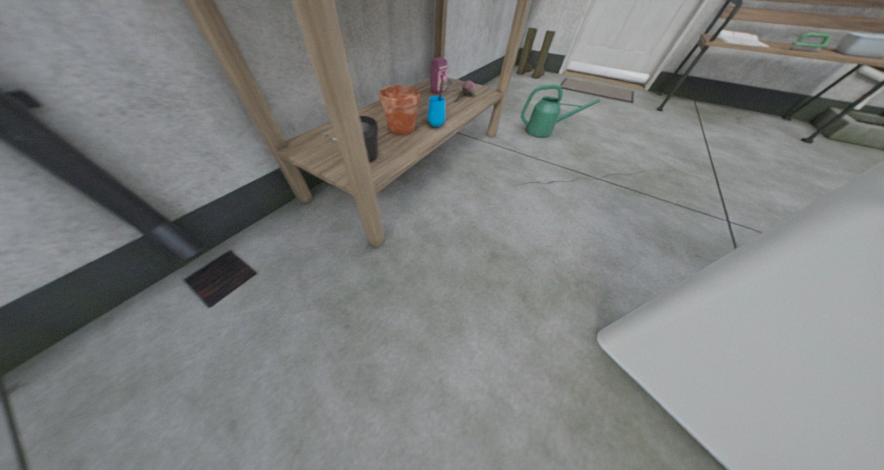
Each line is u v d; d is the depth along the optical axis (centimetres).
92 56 49.3
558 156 136.0
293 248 86.8
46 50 45.0
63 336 64.0
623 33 215.4
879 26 139.4
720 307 41.4
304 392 57.9
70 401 55.3
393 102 81.3
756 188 120.9
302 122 92.6
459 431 53.9
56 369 59.5
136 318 68.4
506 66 119.4
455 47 155.1
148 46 54.5
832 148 153.2
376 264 83.2
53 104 48.1
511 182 117.9
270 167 90.1
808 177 129.3
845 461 35.5
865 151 151.8
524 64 234.3
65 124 50.2
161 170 65.6
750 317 38.6
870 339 30.0
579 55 241.4
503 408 57.0
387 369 61.7
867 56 135.1
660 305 50.4
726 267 39.6
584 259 87.5
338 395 57.7
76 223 57.4
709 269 42.5
